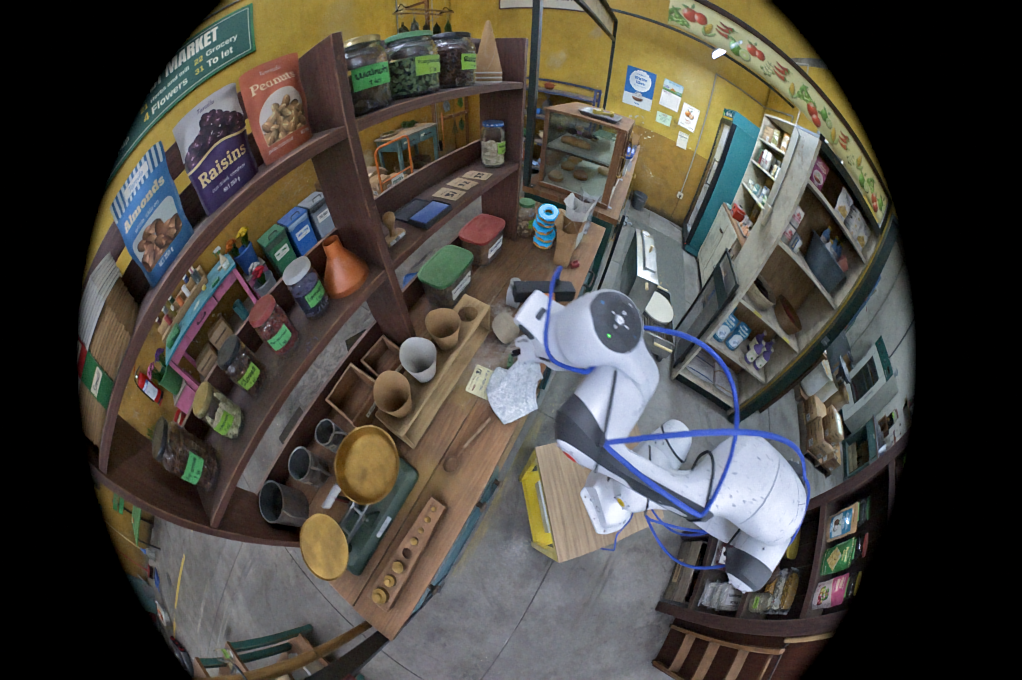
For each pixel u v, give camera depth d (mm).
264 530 388
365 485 492
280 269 1994
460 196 692
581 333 288
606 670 770
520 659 869
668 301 1940
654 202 3062
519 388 697
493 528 1282
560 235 955
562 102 2691
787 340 888
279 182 1765
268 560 982
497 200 1030
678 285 2318
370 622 420
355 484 489
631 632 892
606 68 2003
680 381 1739
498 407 719
